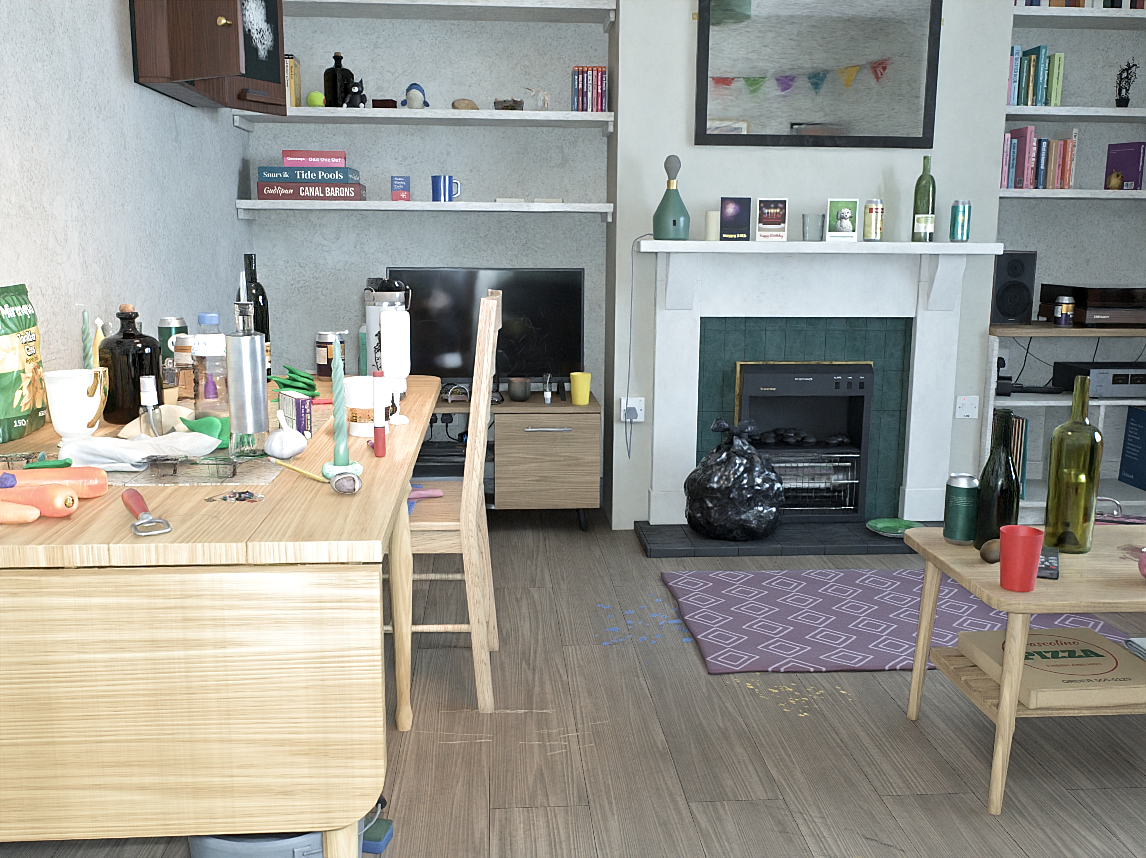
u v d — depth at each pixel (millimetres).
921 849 1911
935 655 2340
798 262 3801
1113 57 4159
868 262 3820
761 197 3794
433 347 3932
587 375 3822
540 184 4081
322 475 1537
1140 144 4075
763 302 3817
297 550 1208
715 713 2450
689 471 3898
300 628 1197
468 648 2823
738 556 3652
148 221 2811
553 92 4024
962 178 3836
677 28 3669
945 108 3787
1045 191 3989
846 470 4081
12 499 1296
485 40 3972
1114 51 4155
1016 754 2266
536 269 3924
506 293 3926
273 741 1218
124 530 1248
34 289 2110
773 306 3822
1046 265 4288
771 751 2271
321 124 3981
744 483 3636
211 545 1200
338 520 1297
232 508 1349
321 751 1225
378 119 3816
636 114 3710
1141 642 2330
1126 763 2231
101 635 1181
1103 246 4291
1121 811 2044
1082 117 4025
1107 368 4046
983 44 3757
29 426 1809
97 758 1206
